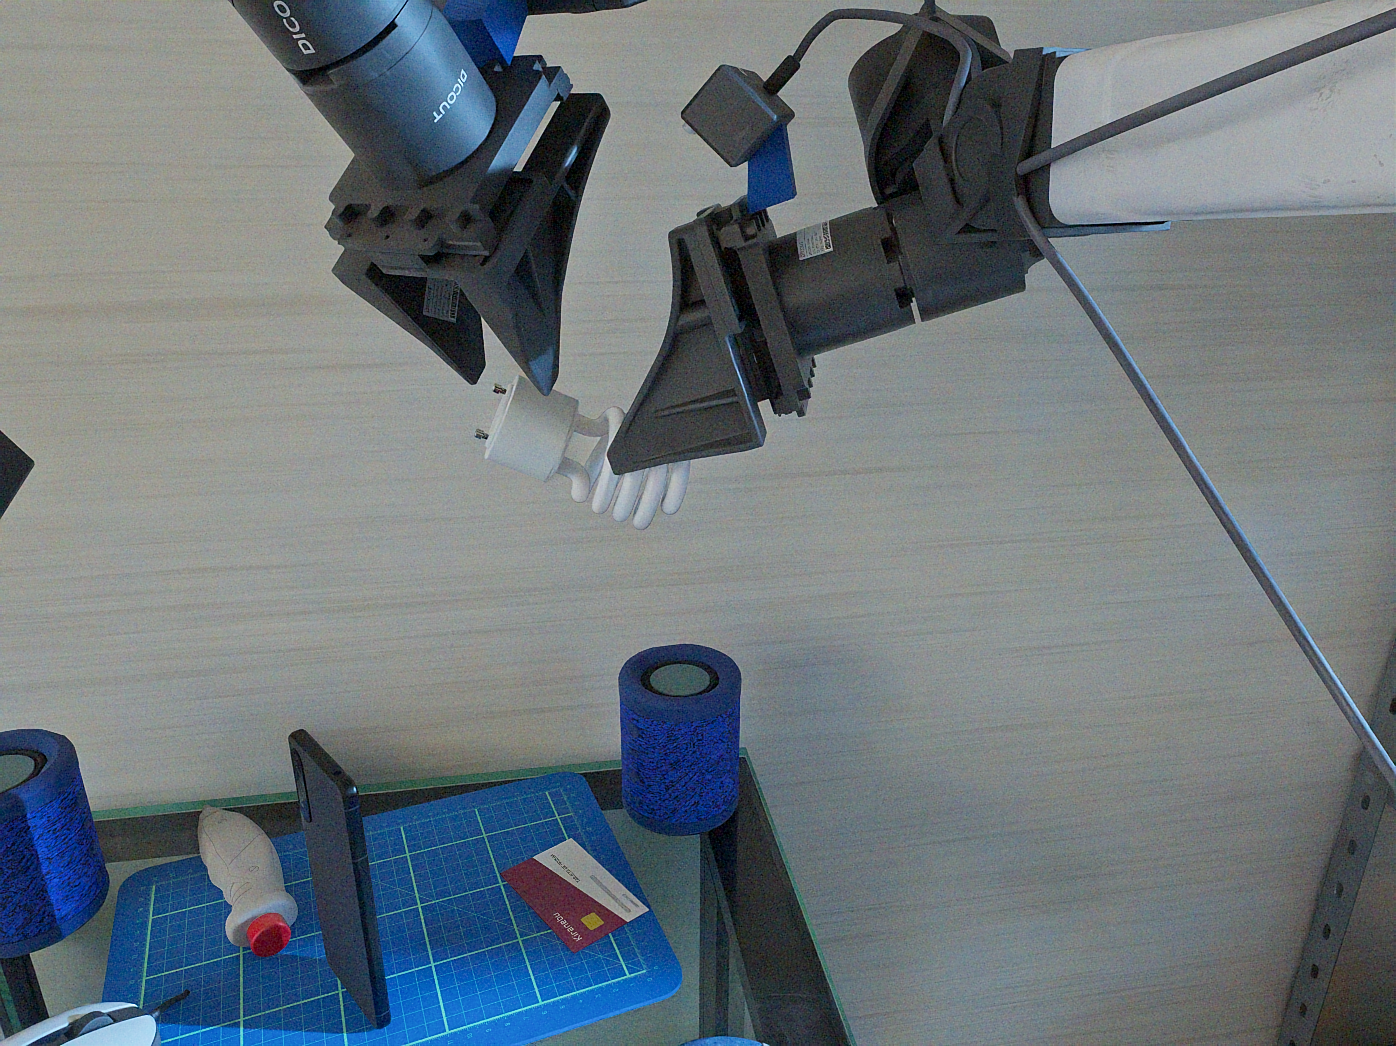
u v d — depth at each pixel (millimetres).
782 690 810
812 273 456
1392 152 258
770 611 781
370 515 700
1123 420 772
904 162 470
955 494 771
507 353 675
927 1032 982
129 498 668
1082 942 973
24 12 561
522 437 496
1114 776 902
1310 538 843
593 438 706
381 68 350
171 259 619
